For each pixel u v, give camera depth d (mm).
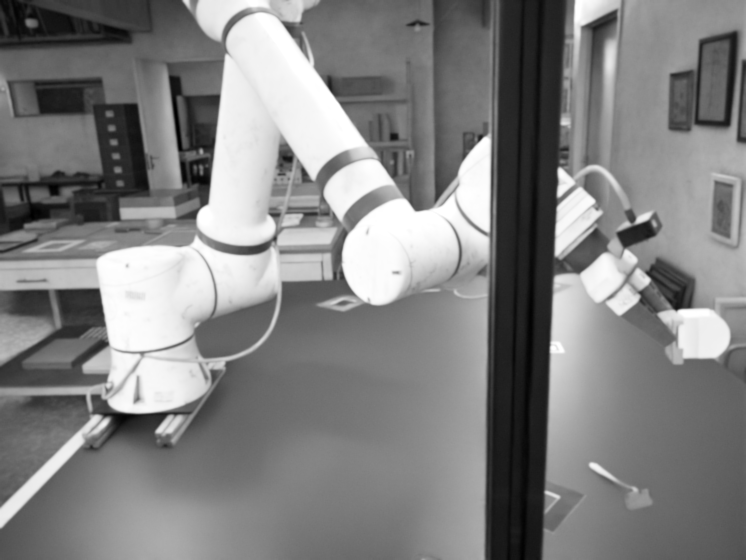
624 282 788
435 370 1384
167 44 8045
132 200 5012
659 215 3501
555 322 1657
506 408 217
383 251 716
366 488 962
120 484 997
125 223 3797
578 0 5068
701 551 802
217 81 13295
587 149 5241
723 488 930
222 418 1201
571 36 9082
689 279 3086
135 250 1215
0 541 872
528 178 199
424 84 8035
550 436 1092
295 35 1064
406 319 1724
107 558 830
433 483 969
